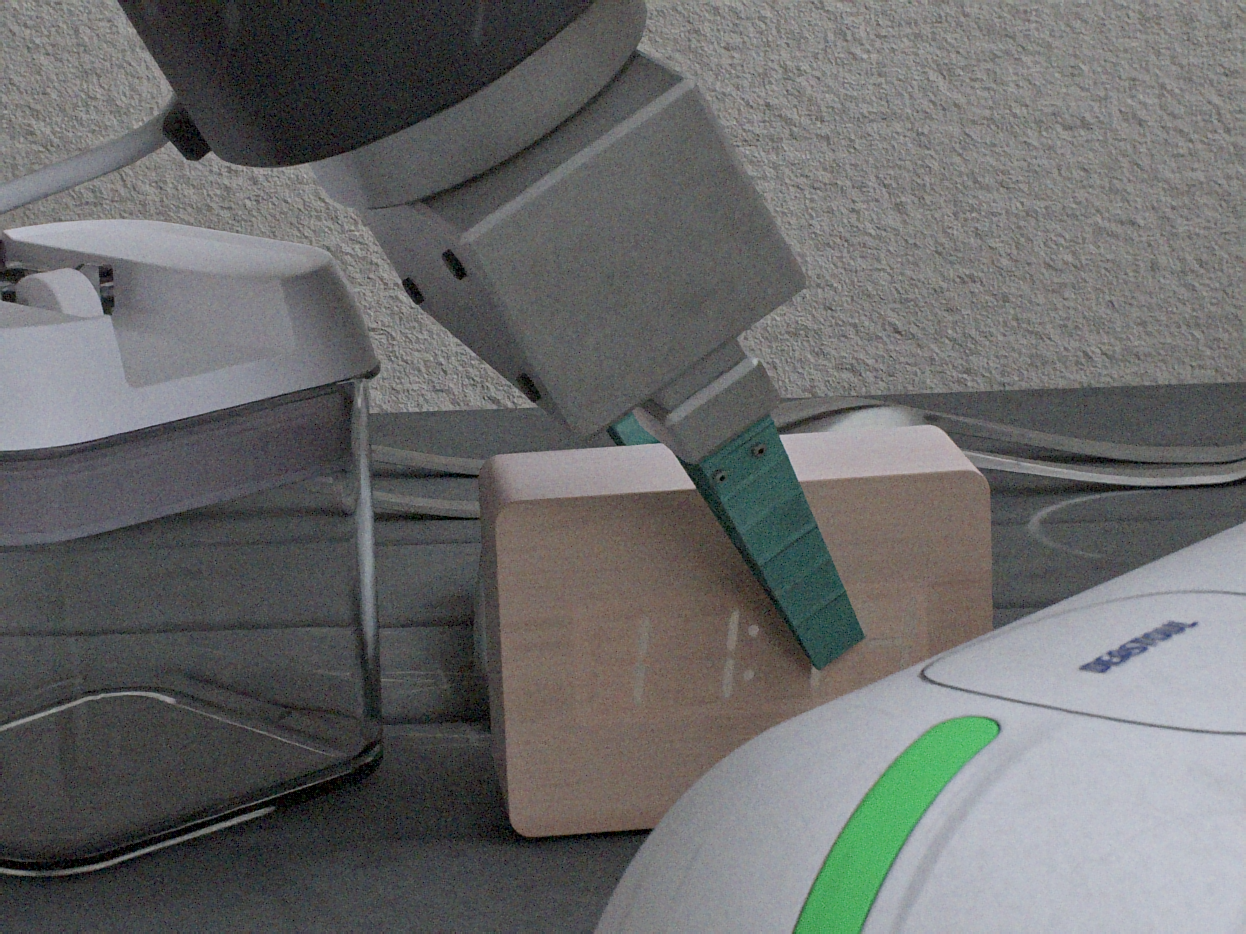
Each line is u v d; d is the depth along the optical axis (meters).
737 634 0.748
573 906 0.720
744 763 0.408
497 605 0.744
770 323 1.188
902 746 0.391
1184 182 1.168
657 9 1.167
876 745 0.393
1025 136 1.168
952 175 1.173
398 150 0.687
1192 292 1.176
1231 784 0.383
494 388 1.199
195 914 0.726
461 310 0.723
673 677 0.749
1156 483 1.000
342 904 0.727
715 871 0.392
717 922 0.387
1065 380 1.186
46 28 1.181
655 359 0.688
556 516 0.739
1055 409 1.097
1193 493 0.996
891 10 1.162
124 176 1.191
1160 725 0.392
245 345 0.767
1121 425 1.074
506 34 0.663
